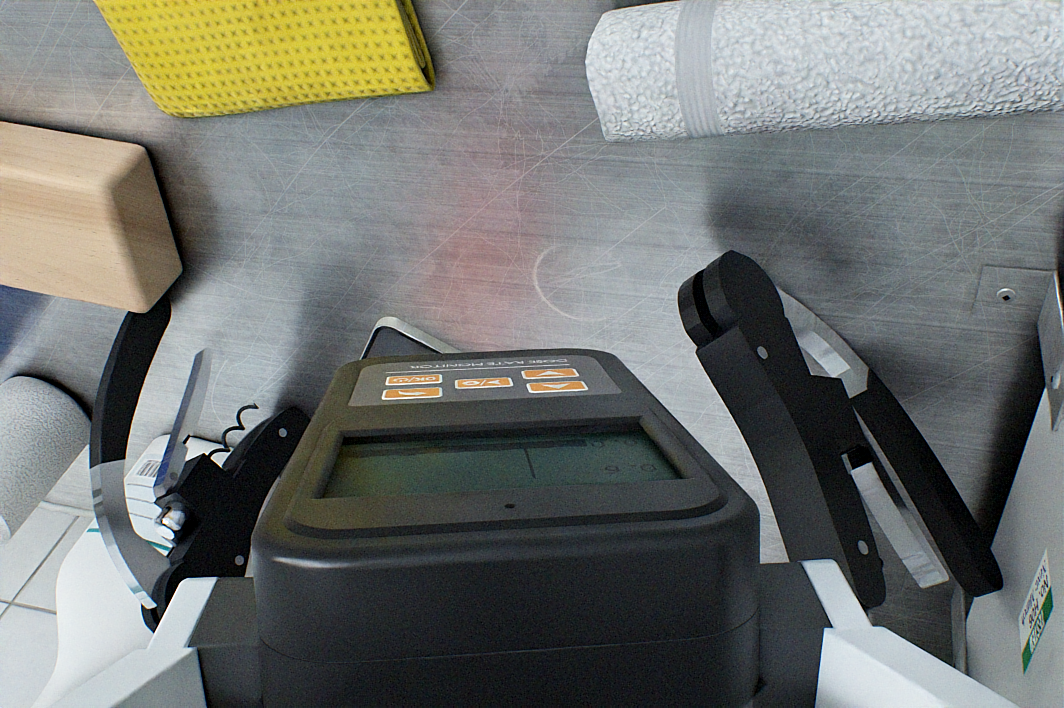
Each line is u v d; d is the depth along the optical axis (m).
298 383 0.635
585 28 0.420
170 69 0.480
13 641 0.745
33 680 0.718
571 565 0.110
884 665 0.117
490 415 0.163
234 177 0.533
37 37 0.507
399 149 0.489
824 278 0.469
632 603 0.111
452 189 0.497
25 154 0.524
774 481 0.420
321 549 0.109
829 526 0.397
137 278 0.546
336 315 0.583
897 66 0.341
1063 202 0.411
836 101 0.357
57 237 0.537
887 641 0.122
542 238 0.501
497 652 0.111
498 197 0.492
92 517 0.826
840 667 0.123
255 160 0.521
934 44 0.334
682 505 0.117
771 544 0.609
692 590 0.112
